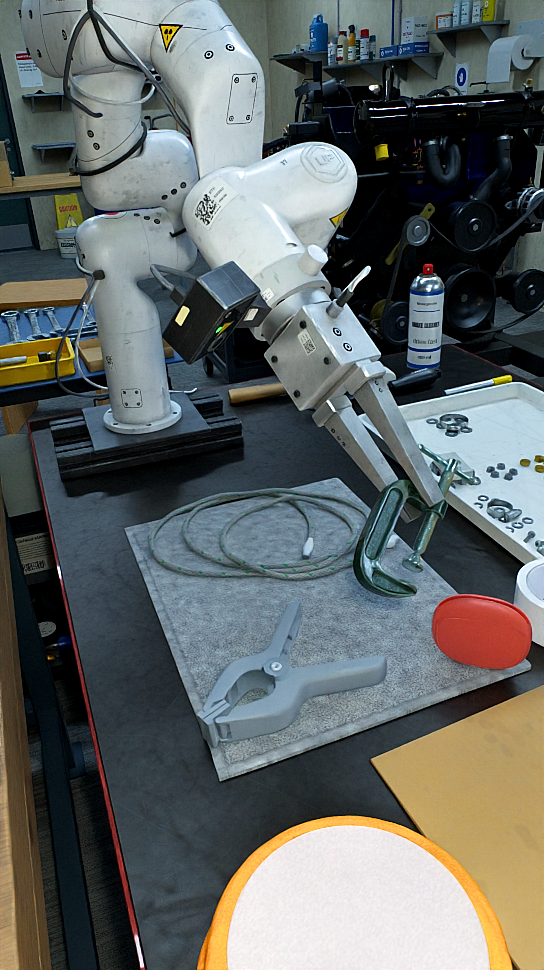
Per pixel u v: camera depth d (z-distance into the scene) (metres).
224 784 0.582
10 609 0.660
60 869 1.163
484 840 0.522
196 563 0.855
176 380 3.768
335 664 0.641
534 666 0.680
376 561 0.515
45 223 7.445
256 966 0.340
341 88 2.663
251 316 0.554
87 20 0.636
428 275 1.354
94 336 1.568
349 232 2.258
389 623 0.740
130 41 0.658
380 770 0.581
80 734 1.670
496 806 0.546
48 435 1.228
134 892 0.506
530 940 0.460
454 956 0.339
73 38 0.651
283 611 0.766
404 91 5.377
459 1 4.438
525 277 2.342
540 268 4.440
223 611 0.772
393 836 0.395
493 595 0.777
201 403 1.215
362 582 0.514
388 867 0.379
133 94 0.852
